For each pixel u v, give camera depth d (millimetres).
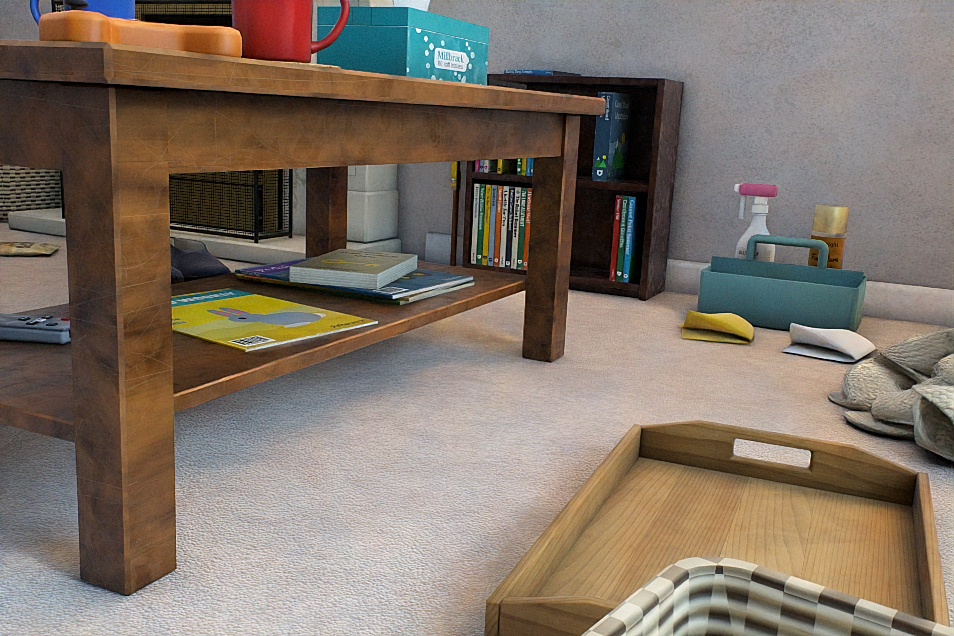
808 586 484
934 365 1260
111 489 739
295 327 1109
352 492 978
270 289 1345
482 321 1816
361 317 1194
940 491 1063
